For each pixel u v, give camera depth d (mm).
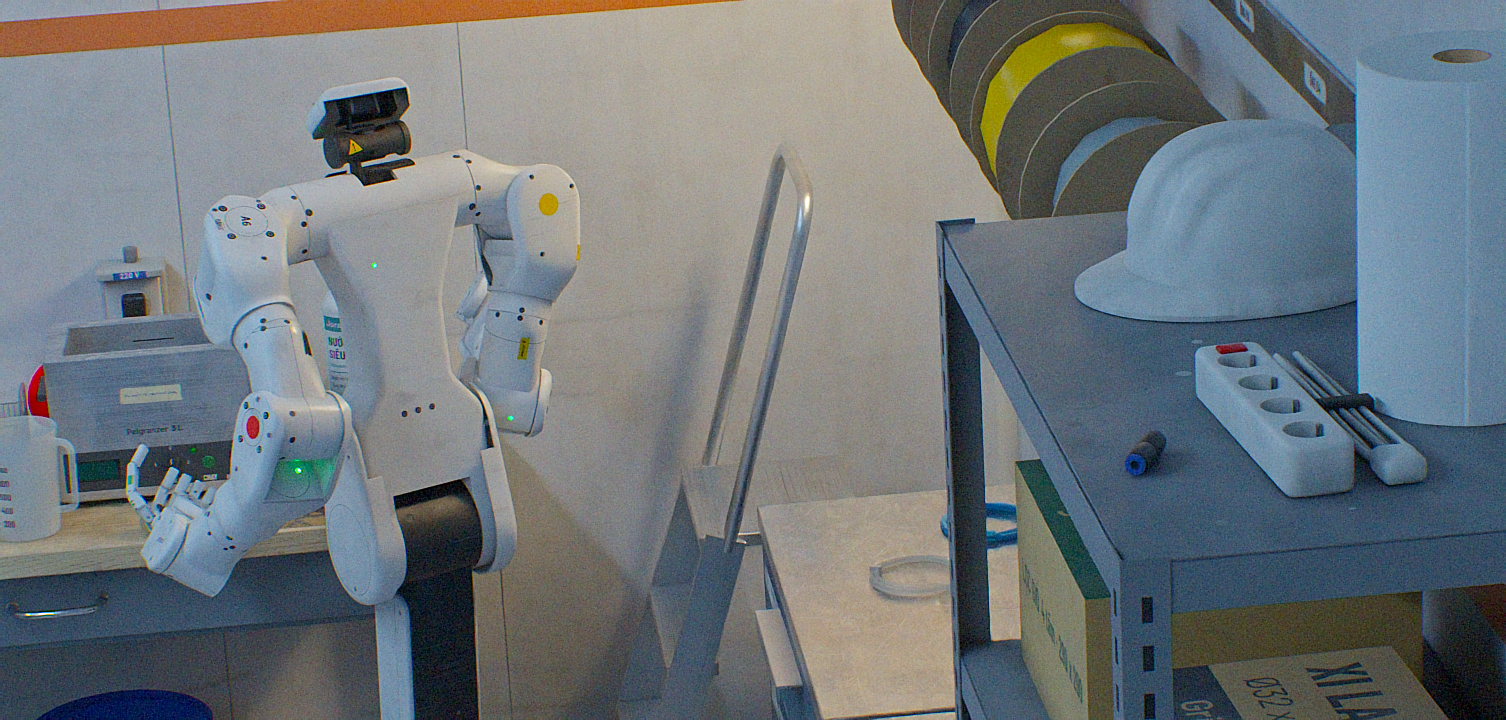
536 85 6066
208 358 5666
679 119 6108
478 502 5319
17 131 5998
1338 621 3426
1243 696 3277
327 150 5208
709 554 5795
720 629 5826
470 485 5318
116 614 5655
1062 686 3555
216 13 5975
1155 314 3390
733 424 6272
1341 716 3228
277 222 5080
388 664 5394
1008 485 5459
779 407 6272
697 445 6276
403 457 5256
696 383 6244
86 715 6073
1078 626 3436
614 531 6305
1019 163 4272
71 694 6287
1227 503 2964
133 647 6274
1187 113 4113
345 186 5184
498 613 6326
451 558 5304
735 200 6158
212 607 5668
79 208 6045
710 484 6019
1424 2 3609
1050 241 3634
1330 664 3331
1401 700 3252
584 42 6054
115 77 5989
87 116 6003
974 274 3549
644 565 6329
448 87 6052
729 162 6138
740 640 6387
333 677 6328
